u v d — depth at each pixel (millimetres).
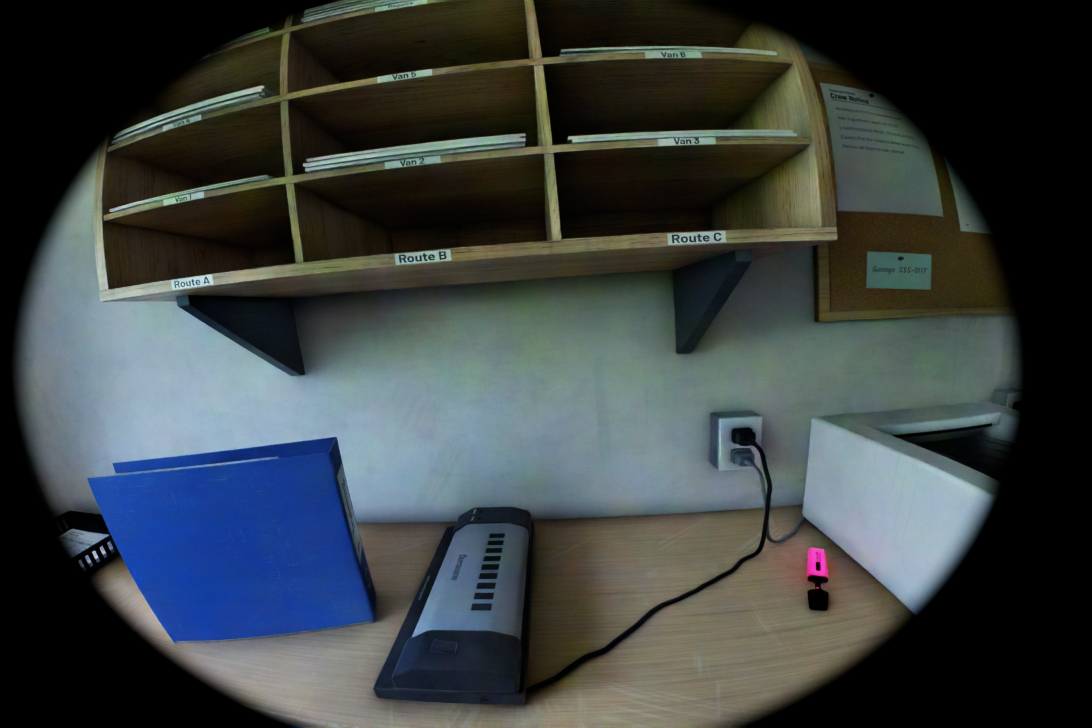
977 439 587
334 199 489
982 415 566
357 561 502
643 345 715
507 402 750
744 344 704
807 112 365
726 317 697
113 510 413
